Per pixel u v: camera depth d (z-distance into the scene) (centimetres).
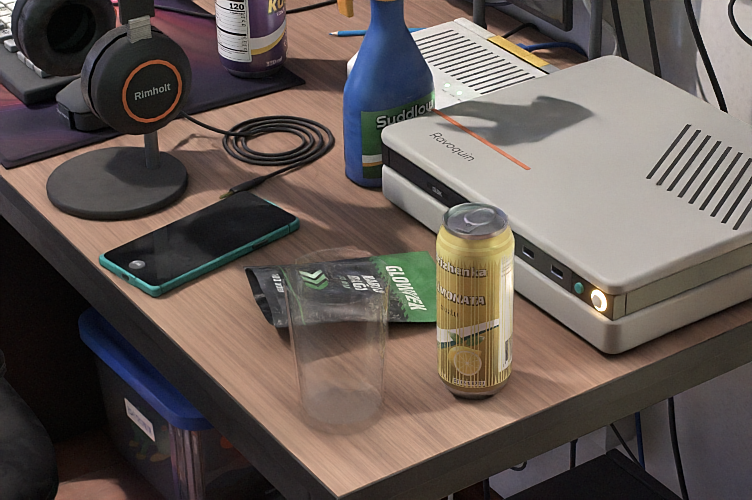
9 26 178.9
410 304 137.6
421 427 125.7
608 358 132.3
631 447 194.1
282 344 134.8
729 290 135.4
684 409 184.0
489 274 122.6
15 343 233.1
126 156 159.0
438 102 161.3
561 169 142.7
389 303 136.6
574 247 132.6
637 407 134.4
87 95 143.2
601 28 160.6
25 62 172.7
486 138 147.5
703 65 165.5
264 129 163.9
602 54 177.7
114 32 142.6
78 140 162.9
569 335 135.0
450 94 161.7
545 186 140.4
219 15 170.5
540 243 134.1
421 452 123.3
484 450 125.3
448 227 122.3
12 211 158.8
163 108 144.2
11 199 157.4
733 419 177.6
